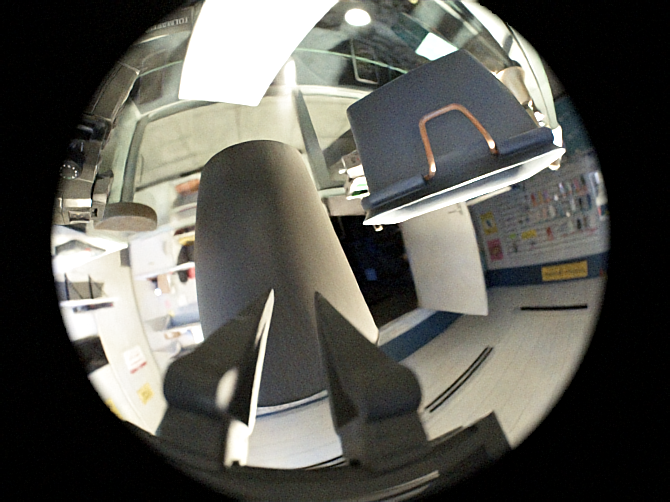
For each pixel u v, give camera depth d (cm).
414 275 232.7
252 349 6.4
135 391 62.6
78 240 14.9
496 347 136.5
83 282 53.0
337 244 24.5
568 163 101.1
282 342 15.5
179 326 127.0
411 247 224.2
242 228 17.2
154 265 109.0
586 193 85.9
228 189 17.9
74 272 44.9
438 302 193.2
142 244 107.1
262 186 18.8
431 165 10.6
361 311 22.8
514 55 7.6
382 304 478.1
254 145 19.7
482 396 87.7
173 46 18.4
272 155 20.4
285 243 18.3
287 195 20.1
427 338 217.6
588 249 93.0
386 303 475.3
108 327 67.8
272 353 15.0
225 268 16.2
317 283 19.0
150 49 14.5
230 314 15.3
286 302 16.8
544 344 87.4
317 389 15.2
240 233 17.0
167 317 130.3
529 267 204.6
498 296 242.5
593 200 75.5
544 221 166.6
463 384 112.3
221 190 17.9
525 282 212.9
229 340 5.7
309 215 21.4
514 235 227.8
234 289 15.8
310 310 17.6
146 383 81.7
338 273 21.7
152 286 130.2
